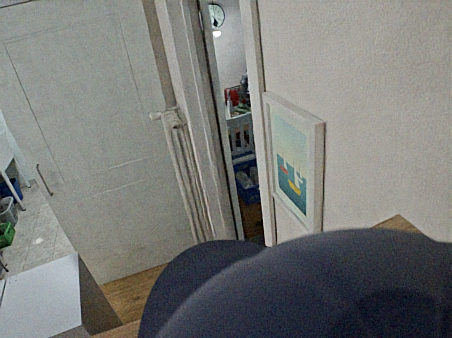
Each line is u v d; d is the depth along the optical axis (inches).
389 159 13.36
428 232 12.21
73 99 67.32
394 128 12.51
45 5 56.42
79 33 61.39
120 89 70.41
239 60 133.16
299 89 19.10
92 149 74.51
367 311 2.28
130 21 64.15
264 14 20.17
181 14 52.81
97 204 81.93
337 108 15.98
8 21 55.18
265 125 24.38
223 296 2.88
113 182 80.76
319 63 16.19
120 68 68.17
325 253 2.93
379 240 3.12
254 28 21.36
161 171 84.58
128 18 63.70
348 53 13.75
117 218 86.27
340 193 18.21
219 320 2.62
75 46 62.30
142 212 88.42
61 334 45.63
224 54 129.48
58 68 63.02
